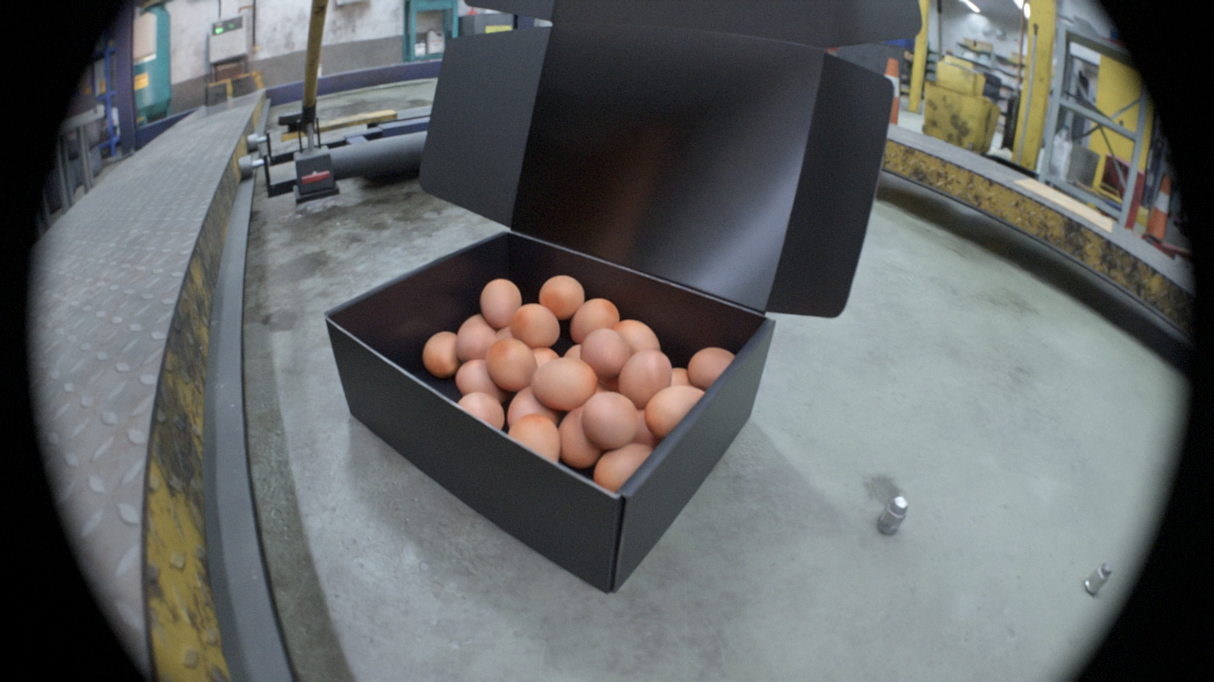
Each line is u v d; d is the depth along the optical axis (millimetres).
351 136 1352
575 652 302
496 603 330
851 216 347
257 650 183
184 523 207
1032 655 247
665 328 533
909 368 605
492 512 383
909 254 955
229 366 383
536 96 555
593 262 551
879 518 396
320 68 4414
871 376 588
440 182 559
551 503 327
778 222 443
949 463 456
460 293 571
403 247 839
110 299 314
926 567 350
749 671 288
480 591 338
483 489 374
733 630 318
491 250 591
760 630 317
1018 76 1959
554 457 421
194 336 359
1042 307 804
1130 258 701
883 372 596
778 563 368
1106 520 347
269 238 875
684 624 324
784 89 418
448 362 523
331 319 434
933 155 1111
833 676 278
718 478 448
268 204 1059
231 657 173
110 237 452
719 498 428
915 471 449
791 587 348
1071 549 330
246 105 1775
